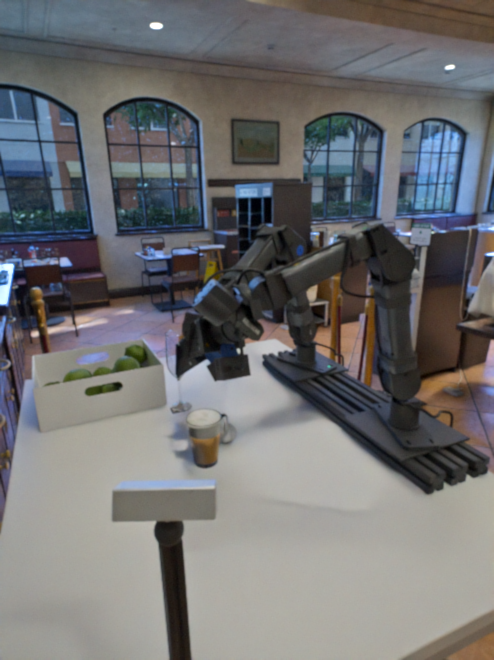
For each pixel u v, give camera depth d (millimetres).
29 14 4414
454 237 3039
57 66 5312
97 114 5632
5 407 2086
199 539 713
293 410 1128
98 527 745
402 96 7672
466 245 3117
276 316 4876
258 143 6700
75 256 5894
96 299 5785
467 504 781
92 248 5968
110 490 837
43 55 5224
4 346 2503
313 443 977
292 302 1199
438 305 3168
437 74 6987
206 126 6289
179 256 4912
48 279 4405
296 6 3851
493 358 3757
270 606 596
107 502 805
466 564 658
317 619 577
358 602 600
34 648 553
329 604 597
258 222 5055
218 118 6335
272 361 1341
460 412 2856
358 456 925
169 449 967
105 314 5495
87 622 582
